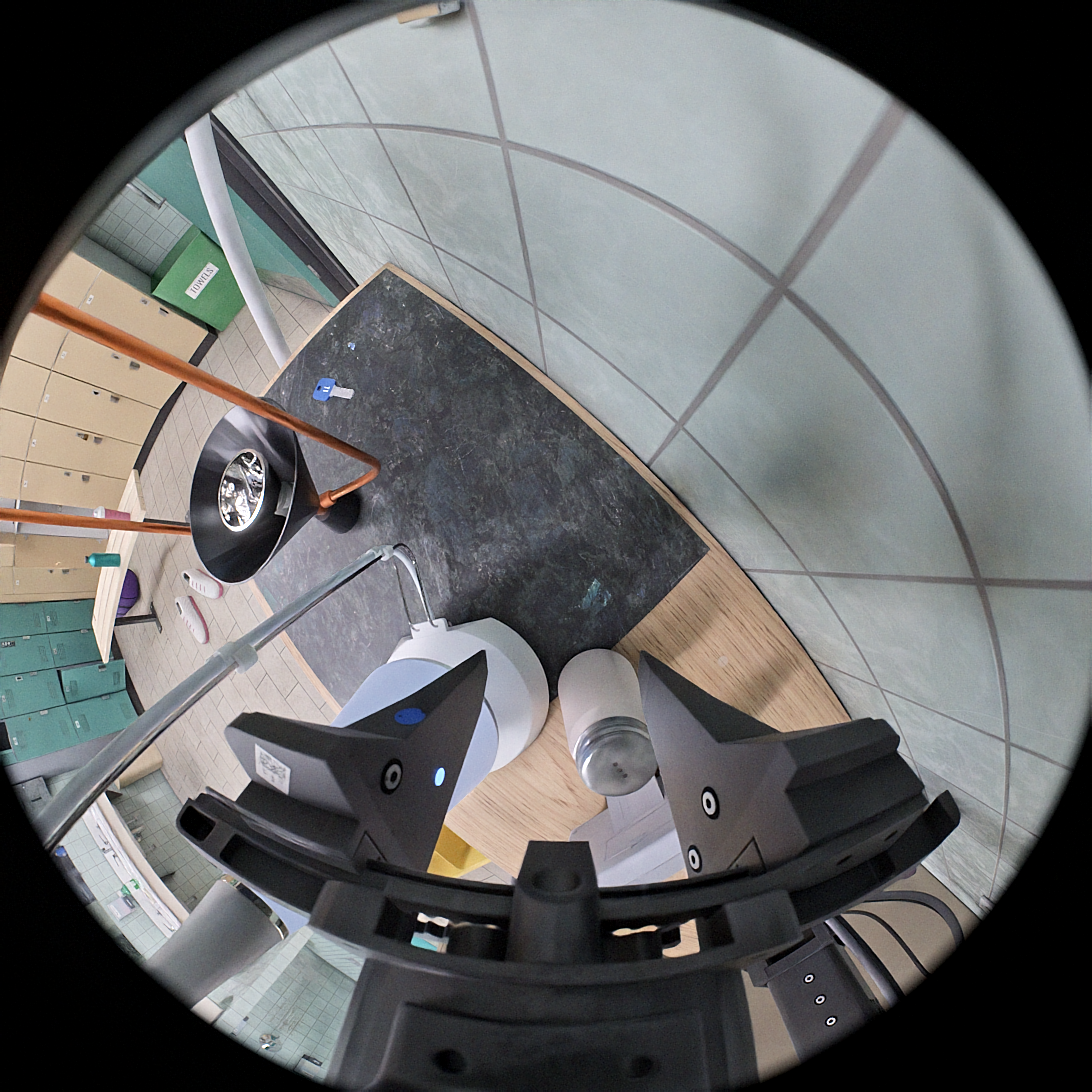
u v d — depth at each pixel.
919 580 0.081
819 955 0.068
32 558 0.599
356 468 0.271
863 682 0.169
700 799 0.065
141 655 1.403
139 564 1.413
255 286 0.225
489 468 0.260
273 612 0.277
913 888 0.144
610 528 0.250
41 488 0.626
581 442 0.254
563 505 0.254
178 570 1.345
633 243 0.087
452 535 0.261
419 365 0.269
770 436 0.115
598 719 0.161
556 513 0.254
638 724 0.153
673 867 0.144
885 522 0.085
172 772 1.369
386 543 0.266
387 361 0.273
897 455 0.065
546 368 0.252
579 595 0.251
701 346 0.108
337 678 0.268
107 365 0.753
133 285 0.636
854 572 0.120
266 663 1.253
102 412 0.901
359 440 0.272
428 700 0.084
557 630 0.251
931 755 0.113
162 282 0.778
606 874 0.154
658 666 0.103
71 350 0.469
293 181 0.203
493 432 0.261
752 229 0.053
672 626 0.245
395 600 0.264
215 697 1.294
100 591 0.925
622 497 0.250
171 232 0.717
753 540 0.194
